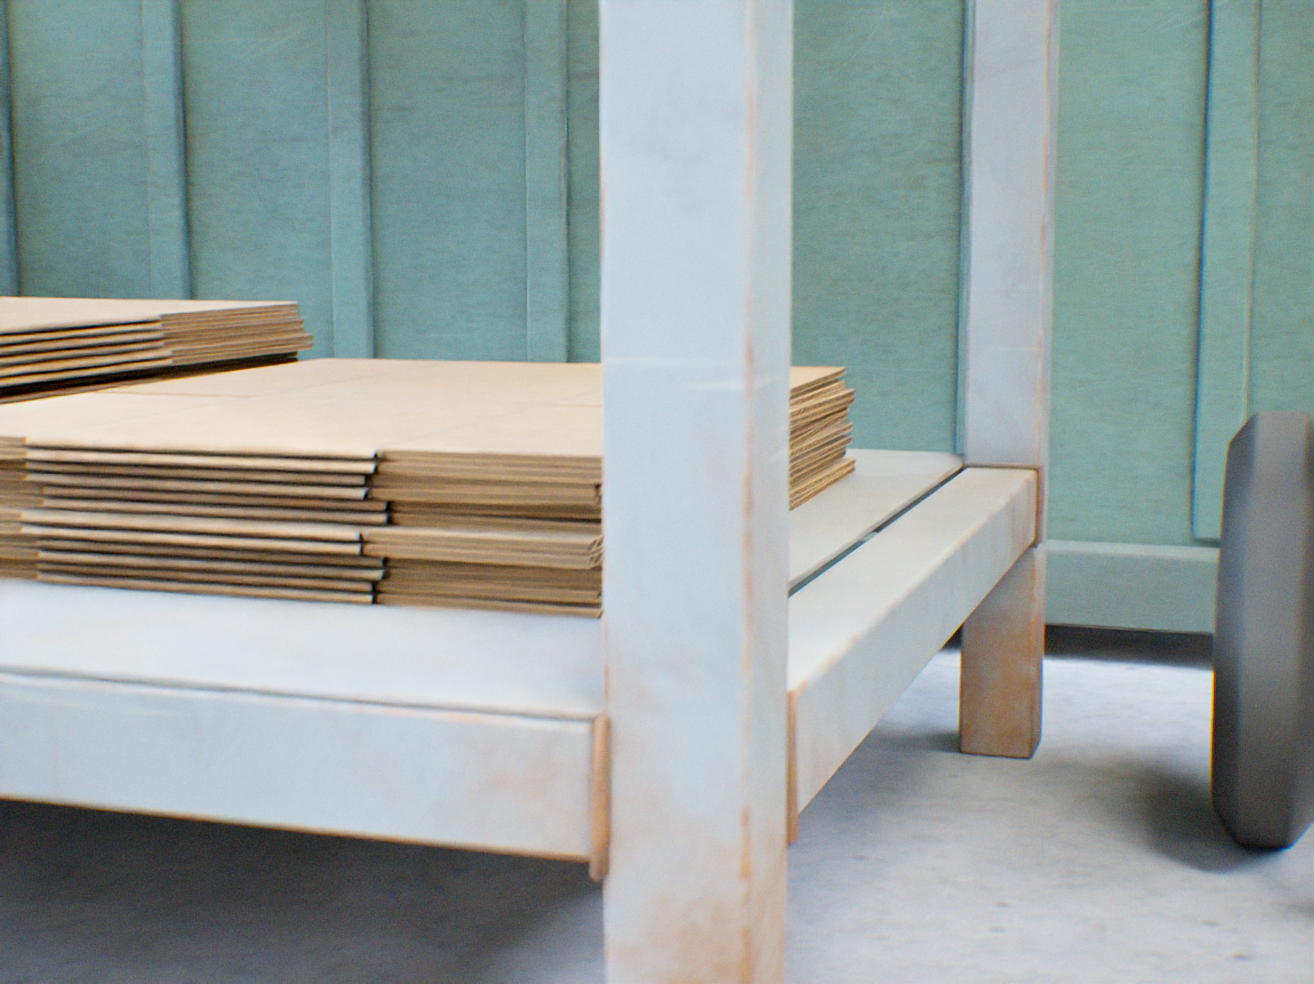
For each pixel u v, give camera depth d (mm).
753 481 480
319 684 531
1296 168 1218
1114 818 934
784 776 521
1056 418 1285
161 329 998
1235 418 1239
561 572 619
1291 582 799
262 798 535
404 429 681
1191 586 1228
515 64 1375
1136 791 979
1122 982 733
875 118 1298
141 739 546
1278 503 815
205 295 1479
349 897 827
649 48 472
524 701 512
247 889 837
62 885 843
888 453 1060
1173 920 798
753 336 475
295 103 1434
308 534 633
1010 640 1028
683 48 469
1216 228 1228
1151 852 884
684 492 483
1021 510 959
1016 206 999
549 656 565
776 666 508
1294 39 1208
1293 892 831
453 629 603
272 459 637
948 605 766
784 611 514
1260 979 736
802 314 1331
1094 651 1298
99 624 611
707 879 495
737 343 474
